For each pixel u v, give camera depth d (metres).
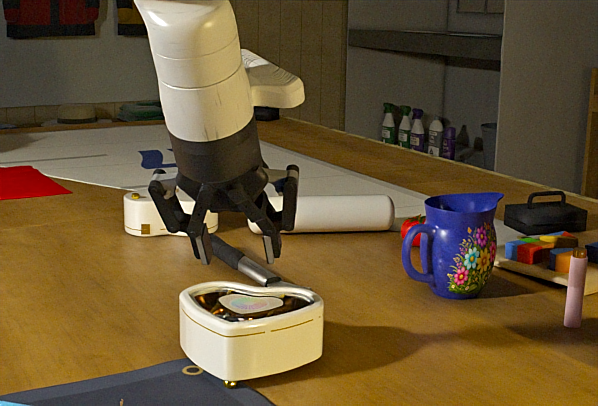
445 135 4.275
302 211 1.308
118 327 0.935
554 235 1.229
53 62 3.899
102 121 3.874
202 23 0.601
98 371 0.820
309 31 4.575
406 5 4.827
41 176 1.714
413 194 1.633
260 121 2.618
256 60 0.712
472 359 0.868
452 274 1.024
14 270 1.123
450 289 1.037
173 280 1.100
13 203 1.498
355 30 4.600
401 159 2.014
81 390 0.774
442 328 0.953
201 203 0.730
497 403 0.770
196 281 1.098
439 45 3.967
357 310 1.006
